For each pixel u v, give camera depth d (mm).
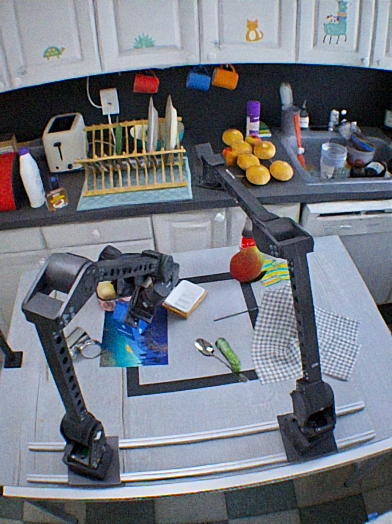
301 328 813
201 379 1106
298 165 1636
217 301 1320
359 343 1155
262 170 1498
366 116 1917
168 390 1084
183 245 1634
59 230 1524
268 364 1128
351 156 1779
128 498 877
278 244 779
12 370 1137
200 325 1250
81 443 869
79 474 873
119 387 1095
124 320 1091
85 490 865
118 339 1221
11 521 1356
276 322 1195
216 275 1408
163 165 1530
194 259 1474
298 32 1325
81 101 1765
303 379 854
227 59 1394
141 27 1280
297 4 1246
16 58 1294
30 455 930
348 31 1313
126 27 1273
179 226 1565
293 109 1837
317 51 1378
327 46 1365
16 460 915
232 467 886
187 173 1608
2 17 1167
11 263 1619
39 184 1468
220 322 1255
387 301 2062
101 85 1721
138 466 916
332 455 903
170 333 1233
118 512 1429
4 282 1693
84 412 781
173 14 1255
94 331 1248
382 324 1200
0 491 1428
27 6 1157
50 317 592
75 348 1139
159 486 877
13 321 1285
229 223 1579
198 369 1132
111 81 1713
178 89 1774
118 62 1367
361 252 1726
